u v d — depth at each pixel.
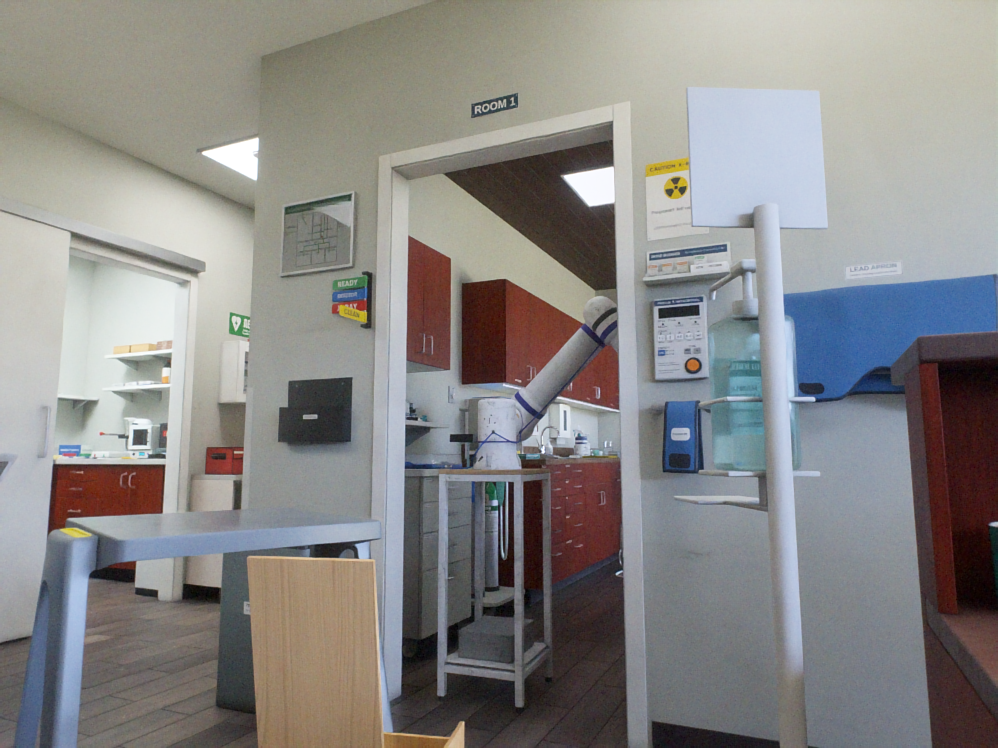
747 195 0.831
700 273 2.144
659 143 2.325
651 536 2.191
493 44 2.651
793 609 0.744
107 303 6.288
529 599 4.223
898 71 2.039
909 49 2.033
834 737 1.918
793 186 0.836
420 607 3.083
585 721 2.376
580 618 3.879
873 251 2.013
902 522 1.907
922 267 1.956
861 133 2.063
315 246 2.897
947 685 0.718
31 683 1.610
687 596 2.124
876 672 1.893
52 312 3.669
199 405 4.599
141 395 5.958
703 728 2.063
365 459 2.686
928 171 1.976
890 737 1.863
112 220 4.085
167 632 3.580
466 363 4.594
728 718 2.037
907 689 1.859
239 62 3.232
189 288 4.573
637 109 2.372
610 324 2.638
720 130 0.840
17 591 3.434
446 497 2.665
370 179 2.831
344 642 0.907
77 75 3.341
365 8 2.843
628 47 2.413
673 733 2.090
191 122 3.813
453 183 4.641
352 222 2.820
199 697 2.616
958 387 0.845
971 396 0.839
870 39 2.081
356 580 0.898
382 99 2.852
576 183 4.621
